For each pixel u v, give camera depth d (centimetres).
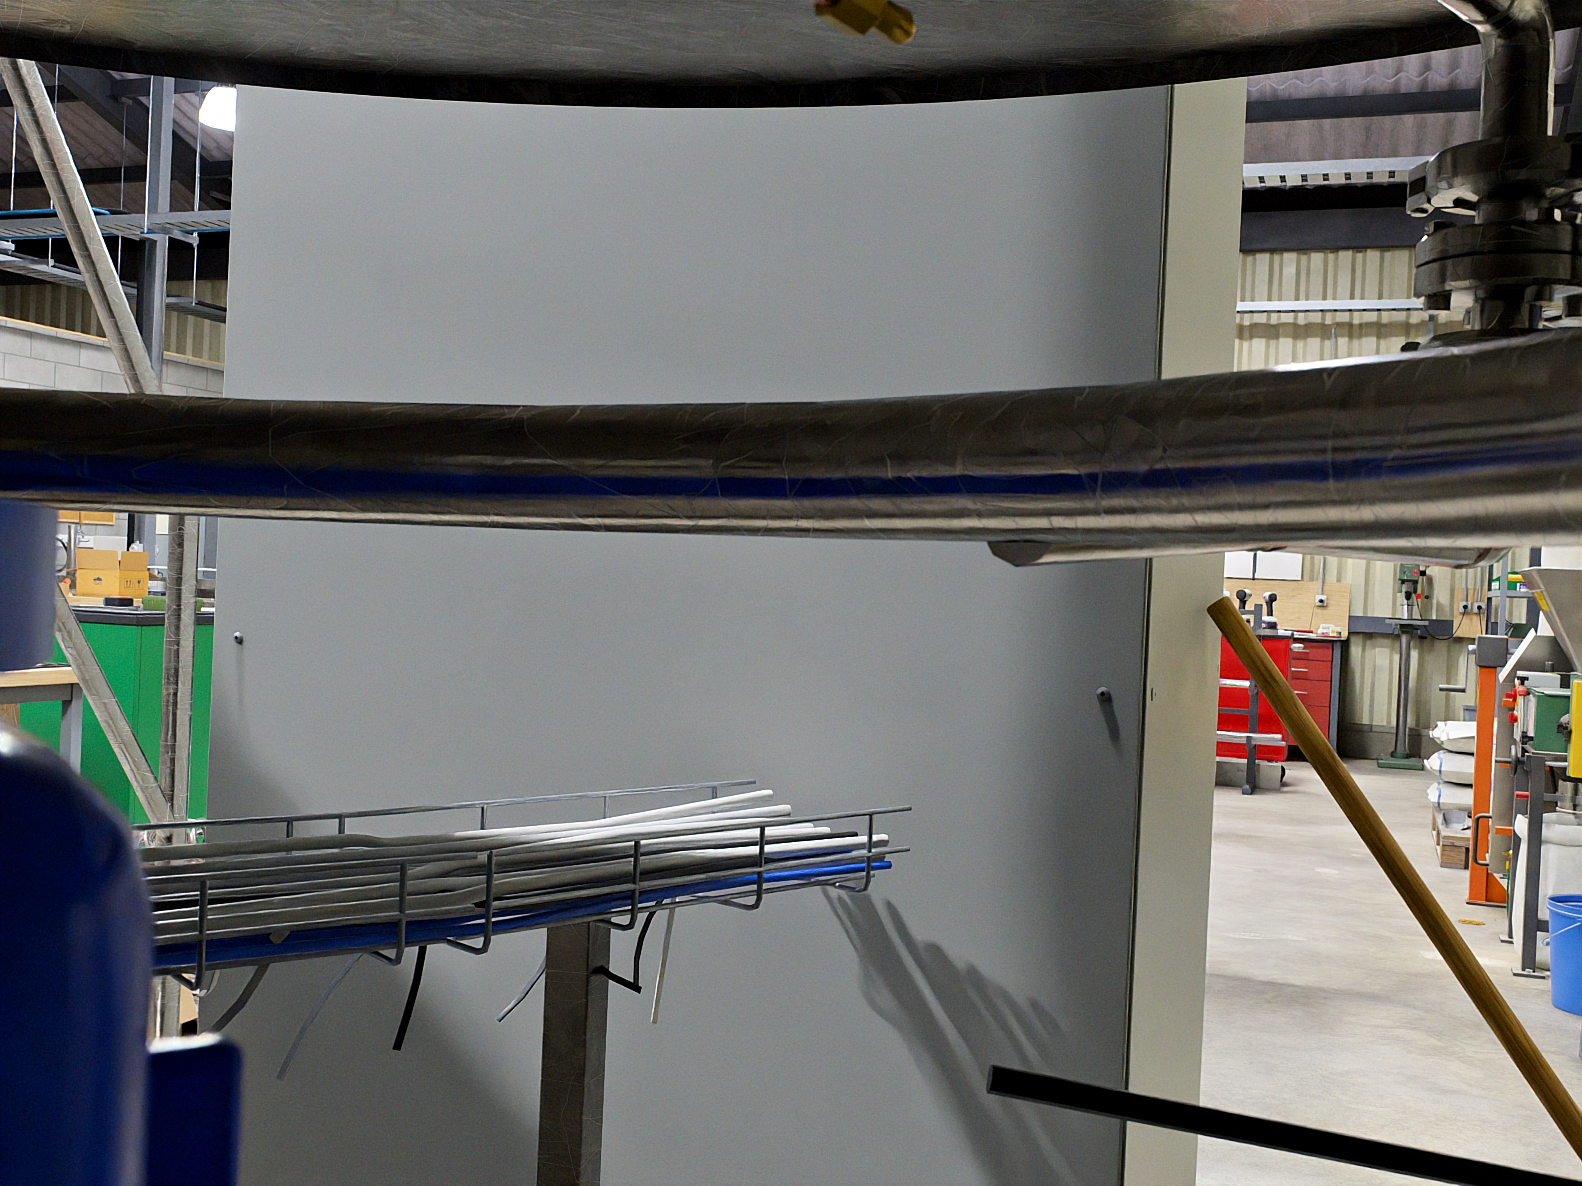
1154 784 118.8
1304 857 717.8
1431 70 1075.5
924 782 117.6
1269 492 32.0
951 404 39.8
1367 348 1210.1
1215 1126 48.9
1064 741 114.2
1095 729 113.4
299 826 136.1
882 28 29.2
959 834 116.7
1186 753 138.9
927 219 117.8
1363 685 1212.6
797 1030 120.8
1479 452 27.5
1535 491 26.6
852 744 119.5
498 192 130.0
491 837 100.3
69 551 1110.8
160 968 78.7
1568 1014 456.2
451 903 84.4
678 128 124.6
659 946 124.7
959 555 116.8
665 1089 124.5
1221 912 582.9
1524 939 502.6
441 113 131.8
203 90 1287.0
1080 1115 113.6
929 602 117.6
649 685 125.1
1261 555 1221.1
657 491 44.5
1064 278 114.4
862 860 108.4
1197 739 147.3
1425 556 55.3
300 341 136.4
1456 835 706.4
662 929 124.6
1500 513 27.7
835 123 120.3
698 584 123.8
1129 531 36.3
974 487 38.5
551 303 128.3
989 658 116.0
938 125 117.6
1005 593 115.7
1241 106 160.6
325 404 49.2
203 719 513.2
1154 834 120.2
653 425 44.9
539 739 128.4
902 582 118.3
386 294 133.5
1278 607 1218.5
